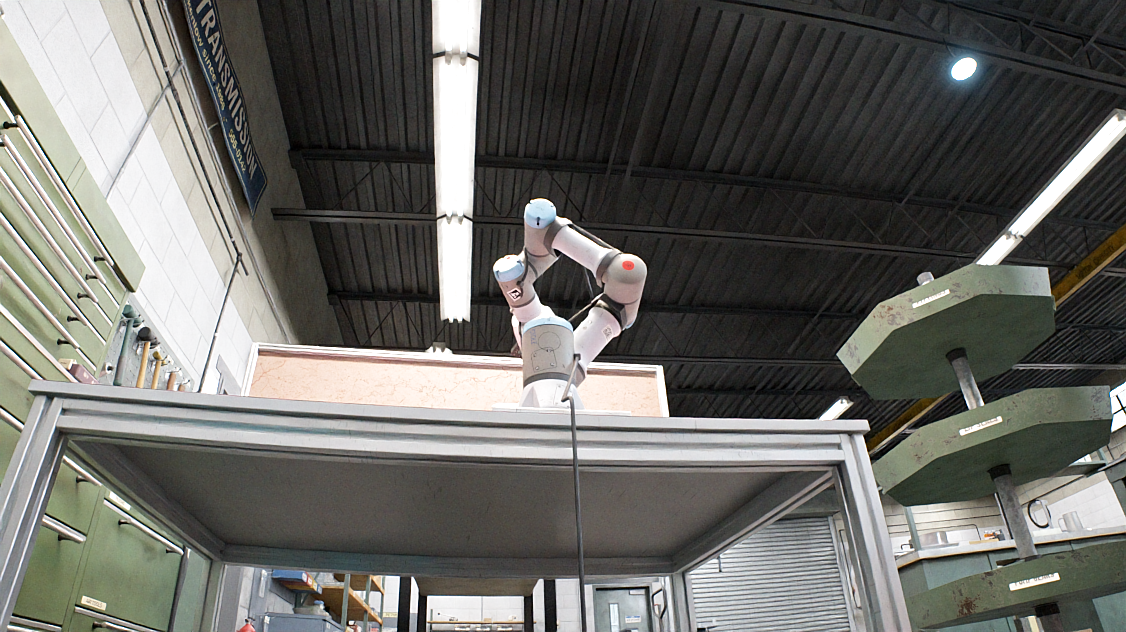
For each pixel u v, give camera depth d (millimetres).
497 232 5619
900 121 4676
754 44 4086
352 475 1046
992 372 2016
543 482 1097
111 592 1334
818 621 9295
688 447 931
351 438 850
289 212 4353
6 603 653
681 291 6522
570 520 1310
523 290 1328
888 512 10551
